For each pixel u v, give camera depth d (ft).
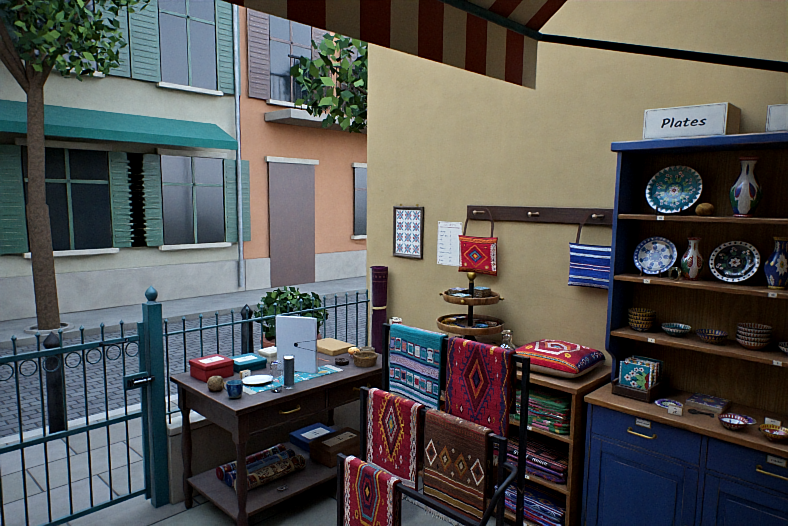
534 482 10.506
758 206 8.280
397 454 7.390
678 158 8.983
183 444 10.425
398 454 7.375
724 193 8.573
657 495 8.322
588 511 9.114
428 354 7.436
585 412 9.247
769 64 5.539
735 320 8.612
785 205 8.052
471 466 6.538
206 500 10.916
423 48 5.682
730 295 8.631
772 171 8.126
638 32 9.296
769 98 8.119
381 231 13.937
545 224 10.769
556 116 10.428
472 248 11.660
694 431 7.811
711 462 7.760
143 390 10.290
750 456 7.422
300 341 10.550
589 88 9.948
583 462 9.384
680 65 8.895
